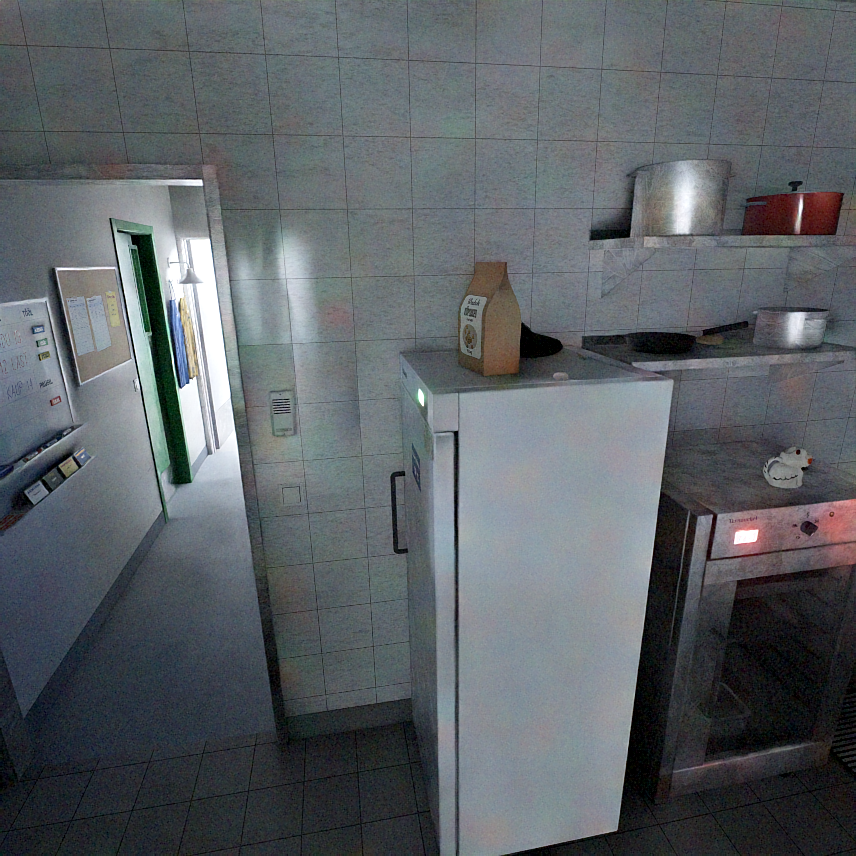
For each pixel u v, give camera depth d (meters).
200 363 5.202
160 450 4.270
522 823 1.660
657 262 1.850
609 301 1.861
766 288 1.955
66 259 2.770
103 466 3.035
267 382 1.733
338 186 1.601
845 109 1.810
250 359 1.702
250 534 1.863
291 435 1.798
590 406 1.276
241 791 1.955
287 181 1.572
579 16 1.581
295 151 1.553
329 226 1.629
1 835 1.809
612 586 1.448
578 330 1.872
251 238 1.600
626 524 1.396
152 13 1.398
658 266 1.855
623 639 1.511
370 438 1.851
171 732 2.208
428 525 1.391
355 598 2.027
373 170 1.605
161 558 3.529
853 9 1.717
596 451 1.316
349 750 2.114
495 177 1.673
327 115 1.541
